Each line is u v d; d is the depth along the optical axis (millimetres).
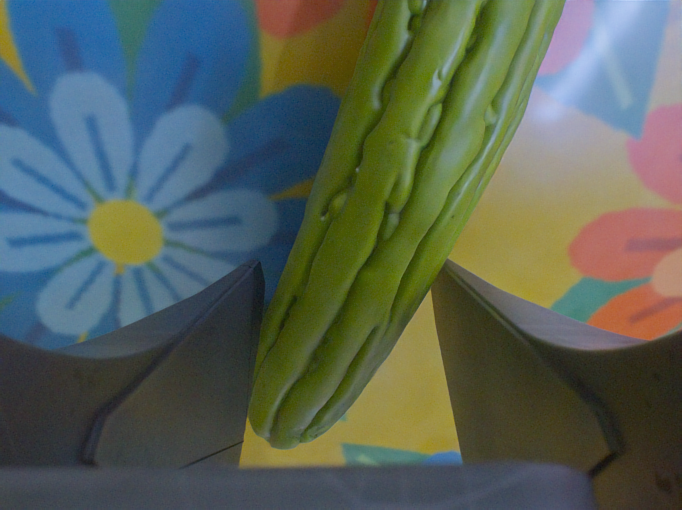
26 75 129
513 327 86
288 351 133
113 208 146
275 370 137
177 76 131
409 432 193
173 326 88
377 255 116
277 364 137
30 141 136
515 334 83
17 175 140
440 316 137
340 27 128
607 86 138
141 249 152
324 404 140
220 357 105
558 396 68
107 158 140
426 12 99
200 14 125
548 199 153
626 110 141
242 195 146
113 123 135
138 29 125
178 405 82
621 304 172
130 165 141
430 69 97
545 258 162
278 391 139
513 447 86
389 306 123
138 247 152
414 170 107
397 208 110
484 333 99
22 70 128
